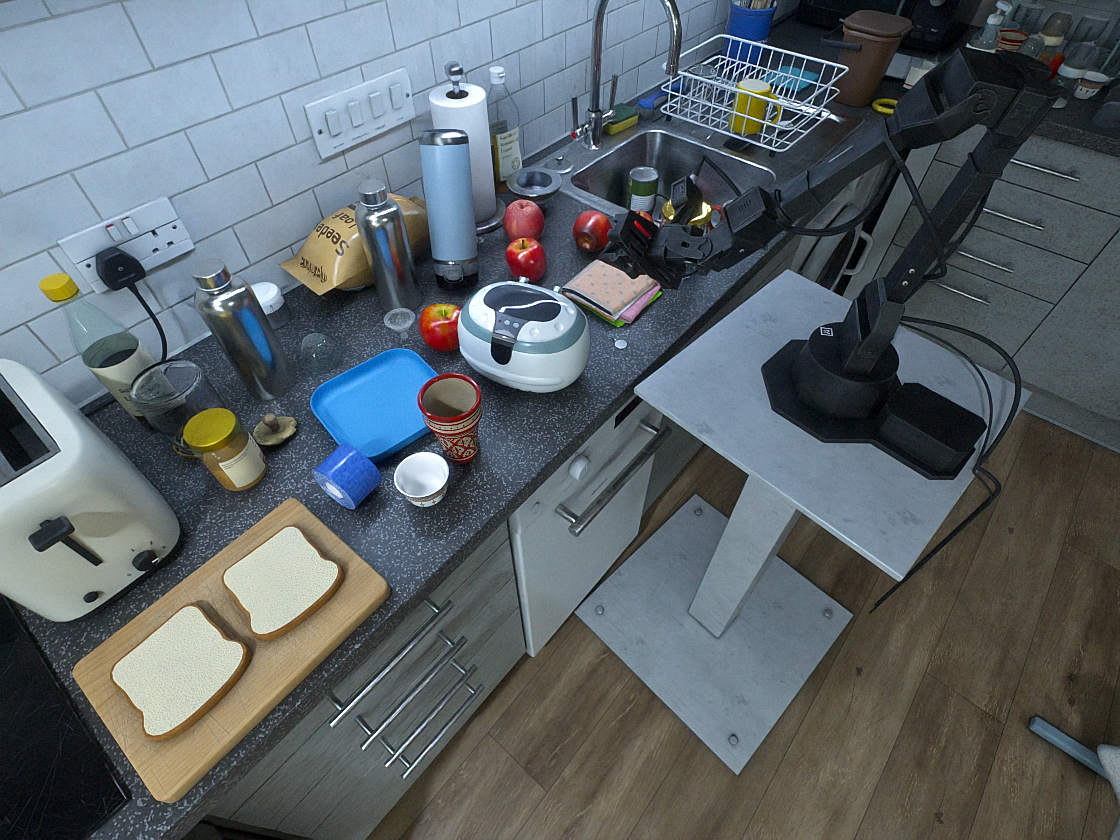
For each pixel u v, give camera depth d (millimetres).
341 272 971
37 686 625
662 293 1053
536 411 877
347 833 1063
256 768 698
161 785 554
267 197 944
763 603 1611
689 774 1364
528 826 1300
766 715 1432
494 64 1162
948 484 784
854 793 1341
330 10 875
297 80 889
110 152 755
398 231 908
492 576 978
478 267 1101
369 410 875
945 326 737
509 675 1502
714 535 1742
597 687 1484
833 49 1801
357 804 1027
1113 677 1501
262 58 837
